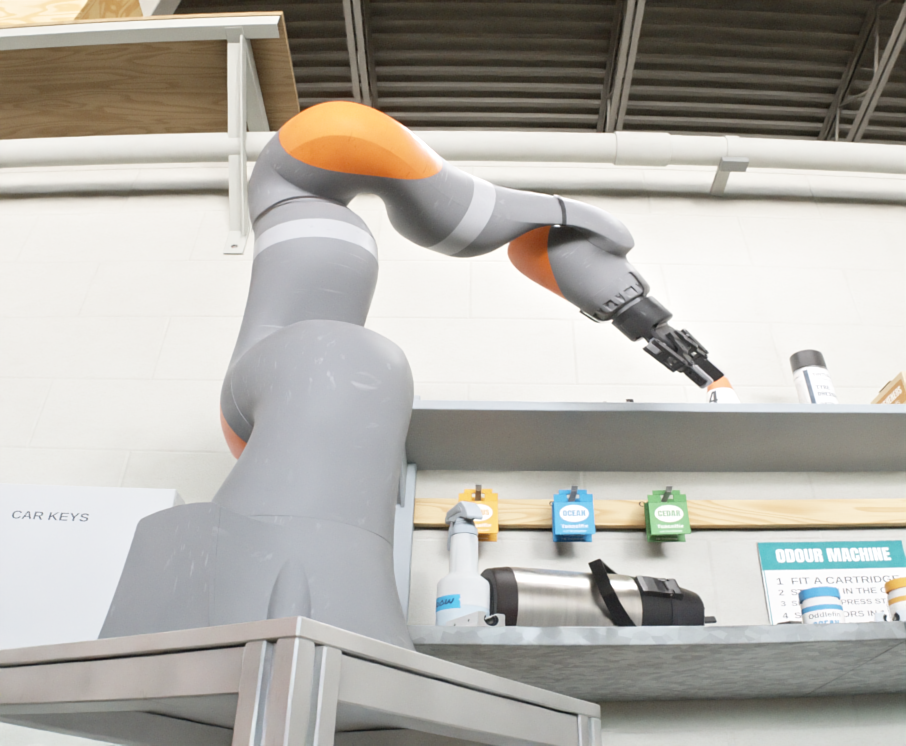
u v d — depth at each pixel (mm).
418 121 6424
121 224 2199
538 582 1258
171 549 714
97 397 1847
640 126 6410
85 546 1522
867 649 1113
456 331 1957
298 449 802
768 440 1583
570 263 1304
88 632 1417
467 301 2014
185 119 2309
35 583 1474
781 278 2060
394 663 585
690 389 1851
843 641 1071
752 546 1614
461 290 2036
